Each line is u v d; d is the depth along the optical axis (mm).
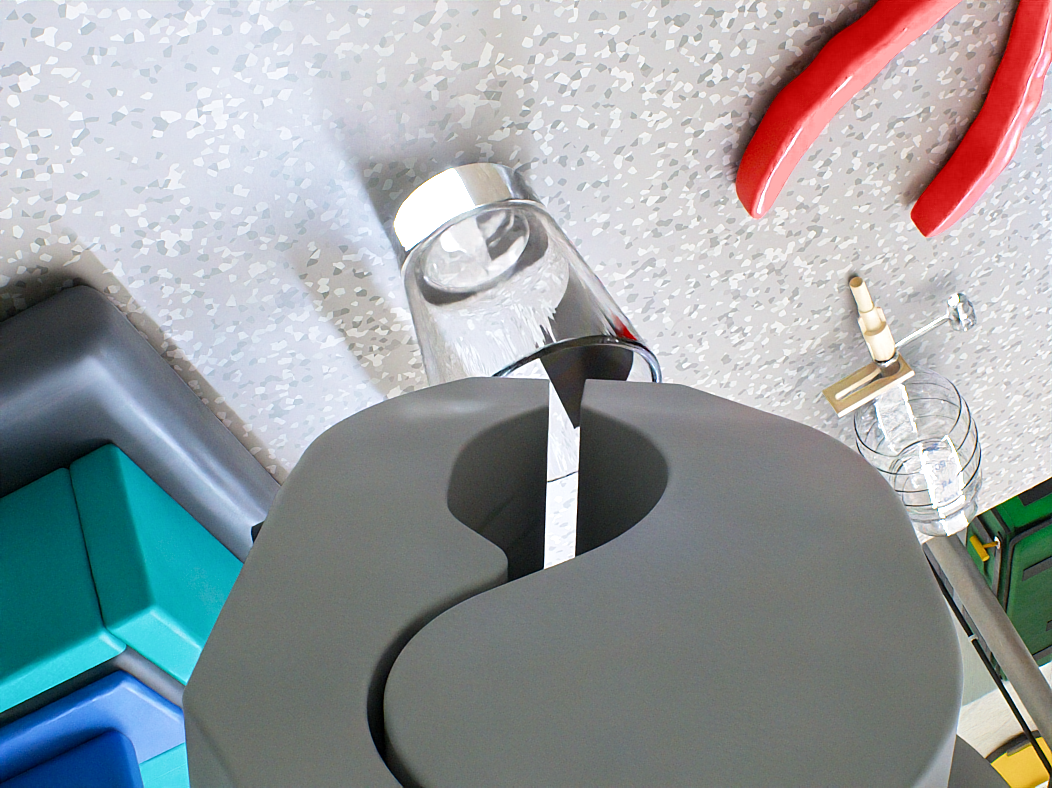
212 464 339
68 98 271
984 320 465
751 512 142
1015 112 364
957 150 385
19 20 254
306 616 121
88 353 295
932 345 465
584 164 339
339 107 298
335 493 144
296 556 131
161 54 271
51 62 263
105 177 289
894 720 109
